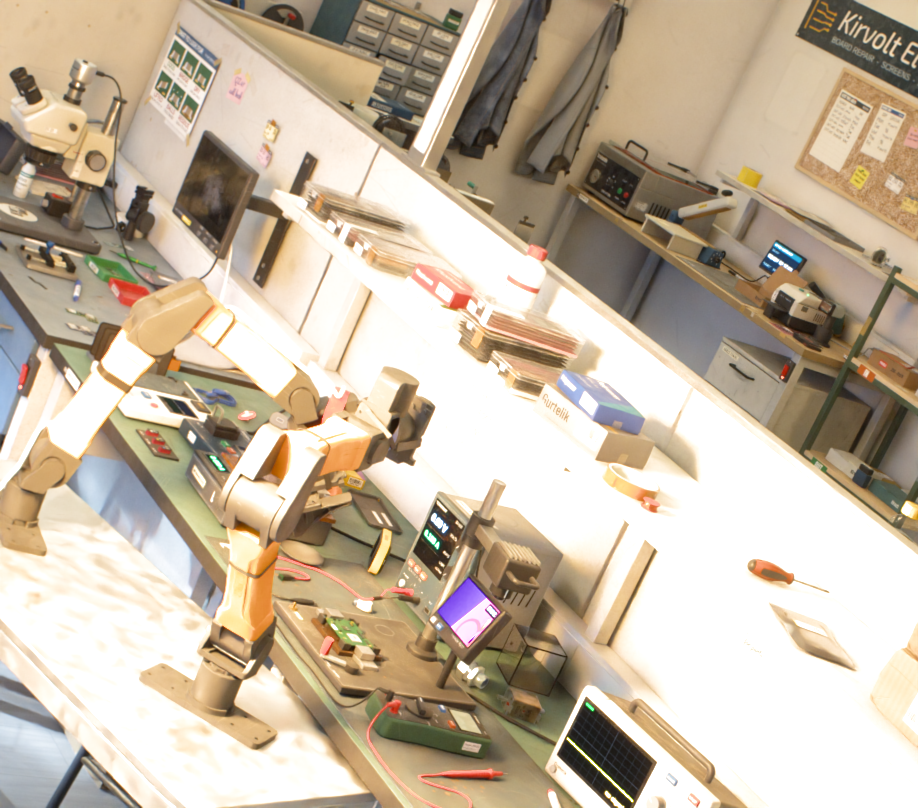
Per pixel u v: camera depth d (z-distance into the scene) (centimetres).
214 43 465.3
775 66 815.0
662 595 319.6
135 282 422.3
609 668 319.2
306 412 299.4
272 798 255.3
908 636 280.0
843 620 282.2
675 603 317.1
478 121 750.7
